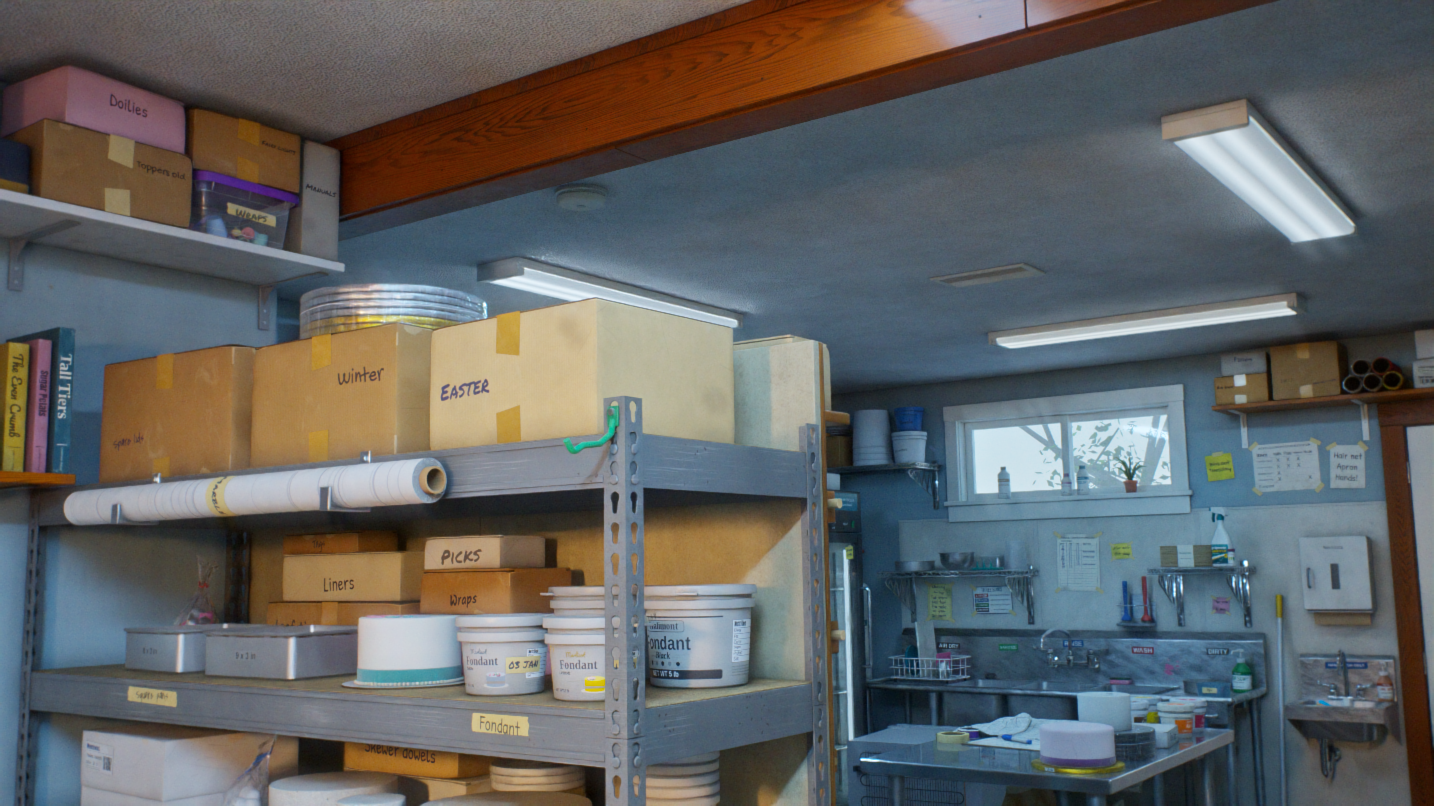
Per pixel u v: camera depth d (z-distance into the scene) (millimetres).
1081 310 5006
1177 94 2705
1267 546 5872
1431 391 5310
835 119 2820
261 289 2958
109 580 2614
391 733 1813
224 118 2639
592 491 2235
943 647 6721
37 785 2465
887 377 6698
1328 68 2575
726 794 2025
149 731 2343
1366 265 4318
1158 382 6237
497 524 2380
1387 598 5564
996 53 2013
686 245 3896
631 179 3228
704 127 2328
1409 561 5514
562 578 2179
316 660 2128
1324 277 4492
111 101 2440
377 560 2383
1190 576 6061
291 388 2101
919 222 3680
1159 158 3133
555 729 1631
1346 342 5758
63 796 2502
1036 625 6483
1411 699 5462
